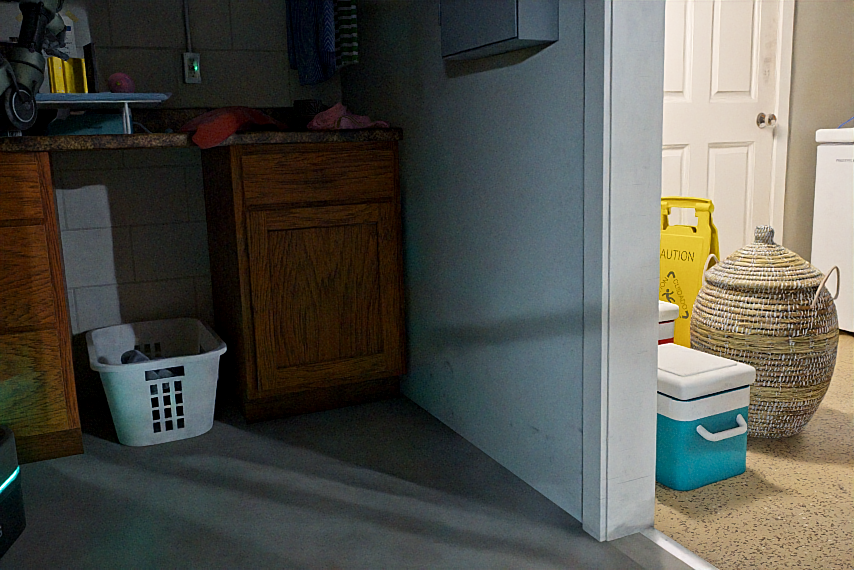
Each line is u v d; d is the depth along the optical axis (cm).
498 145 190.2
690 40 298.6
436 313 234.7
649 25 149.7
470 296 212.6
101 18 256.4
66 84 211.5
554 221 171.1
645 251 157.6
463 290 216.2
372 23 258.5
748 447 212.0
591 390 161.9
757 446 212.5
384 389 260.4
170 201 274.1
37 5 173.4
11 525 164.3
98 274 267.6
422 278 241.7
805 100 328.5
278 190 226.3
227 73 275.7
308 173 229.3
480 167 199.8
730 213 320.3
